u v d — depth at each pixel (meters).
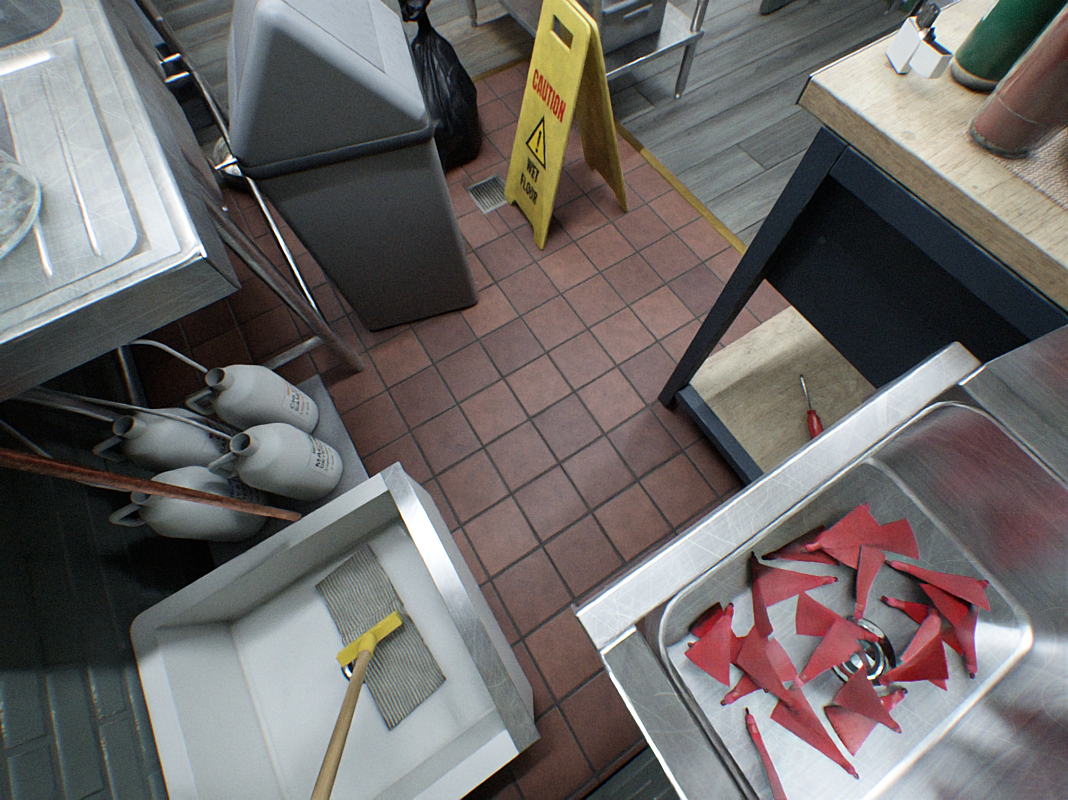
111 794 0.711
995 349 0.509
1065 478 0.357
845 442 0.372
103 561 0.915
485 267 1.502
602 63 1.079
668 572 0.336
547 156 1.300
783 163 1.654
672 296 1.442
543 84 1.203
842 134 0.490
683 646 0.431
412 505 0.955
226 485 0.954
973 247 0.439
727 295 0.797
